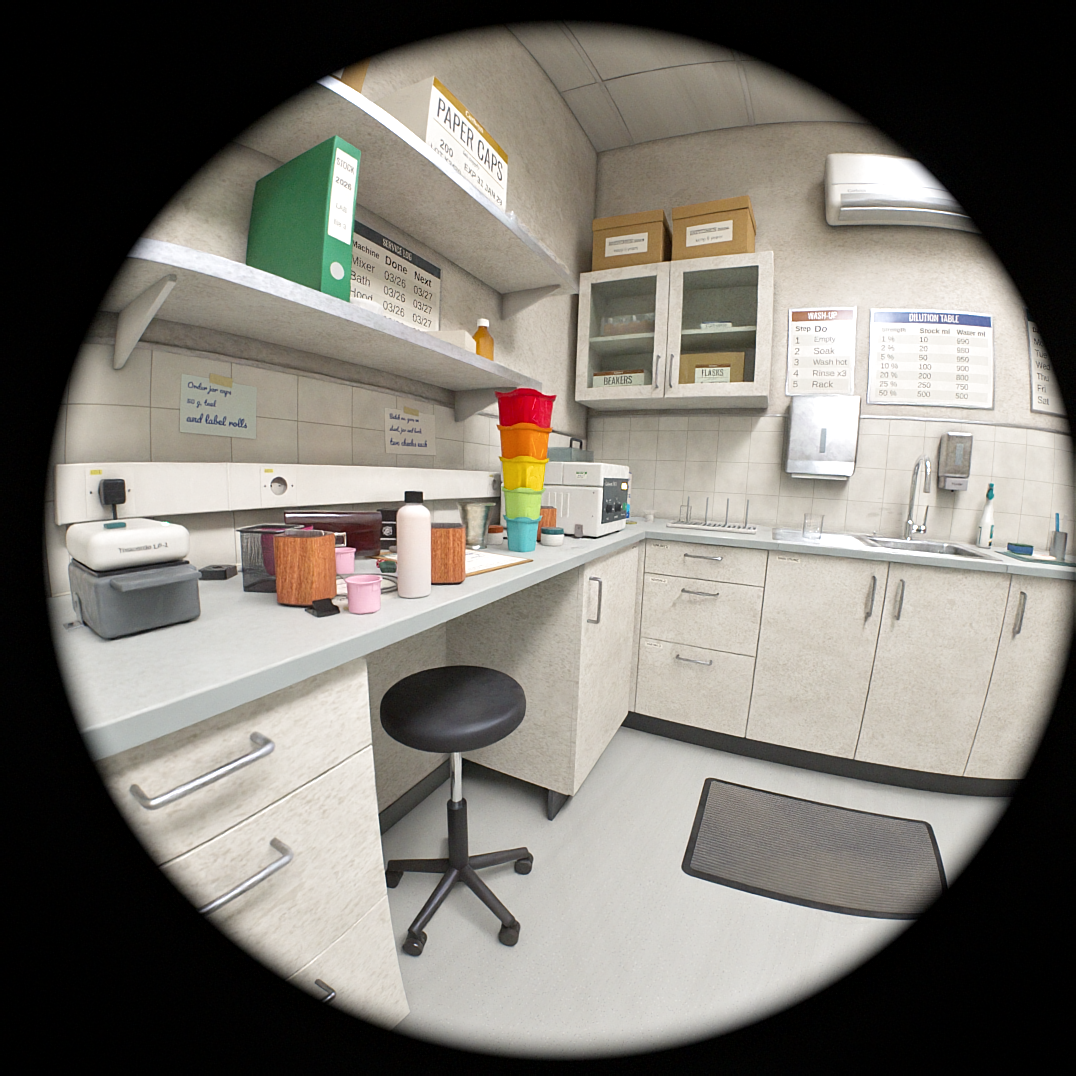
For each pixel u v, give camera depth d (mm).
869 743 1504
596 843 1308
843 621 1510
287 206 718
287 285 630
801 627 1572
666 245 2018
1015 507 1660
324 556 627
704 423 2192
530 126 1637
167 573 472
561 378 2123
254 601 632
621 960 928
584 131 2080
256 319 723
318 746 510
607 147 2200
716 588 1686
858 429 1804
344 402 1053
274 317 718
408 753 1367
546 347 1959
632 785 1589
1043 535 1611
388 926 630
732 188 1999
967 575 1326
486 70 1335
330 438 1029
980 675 1328
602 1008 805
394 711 917
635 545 1721
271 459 901
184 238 673
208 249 721
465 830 1058
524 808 1452
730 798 1508
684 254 1886
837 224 1801
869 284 1816
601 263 2035
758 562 1612
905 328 1773
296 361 933
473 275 1451
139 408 660
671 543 1739
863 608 1478
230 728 410
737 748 1782
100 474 589
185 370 722
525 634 1358
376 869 605
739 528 1875
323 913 515
